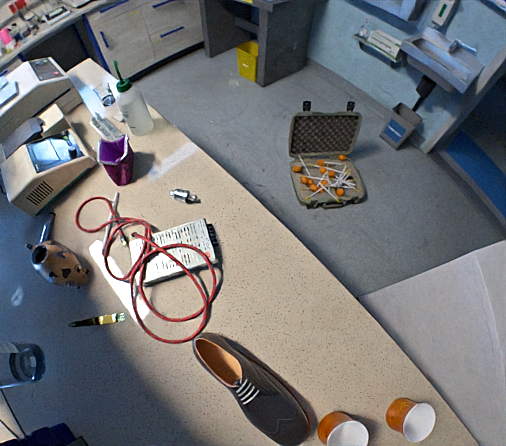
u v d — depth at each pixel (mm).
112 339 496
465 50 916
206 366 405
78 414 442
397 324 928
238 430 439
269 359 482
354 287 1420
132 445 425
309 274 533
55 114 589
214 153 1723
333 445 401
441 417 419
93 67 814
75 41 1679
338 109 1871
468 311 545
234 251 552
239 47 1775
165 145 648
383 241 1505
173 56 2100
